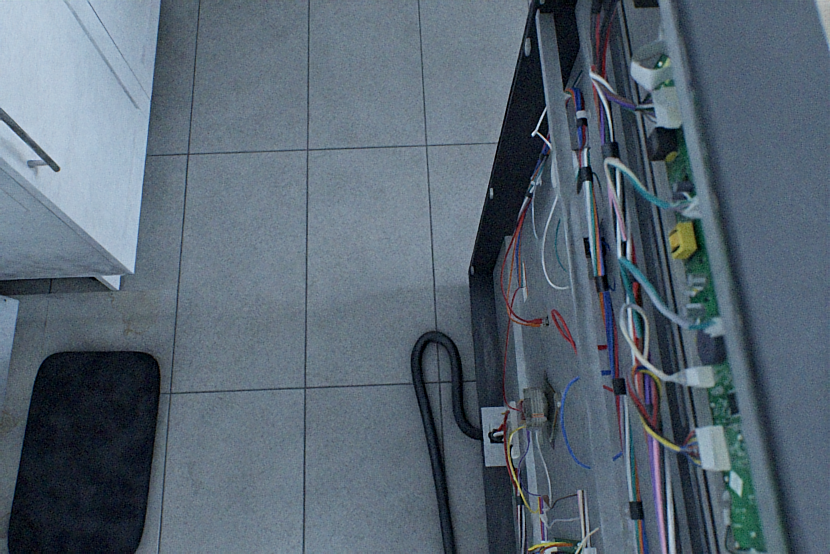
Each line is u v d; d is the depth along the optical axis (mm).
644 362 467
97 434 1435
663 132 500
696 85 353
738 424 423
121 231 1442
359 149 1695
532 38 786
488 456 1370
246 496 1426
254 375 1510
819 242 320
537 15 734
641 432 573
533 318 1155
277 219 1633
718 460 437
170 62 1780
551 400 1007
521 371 1252
